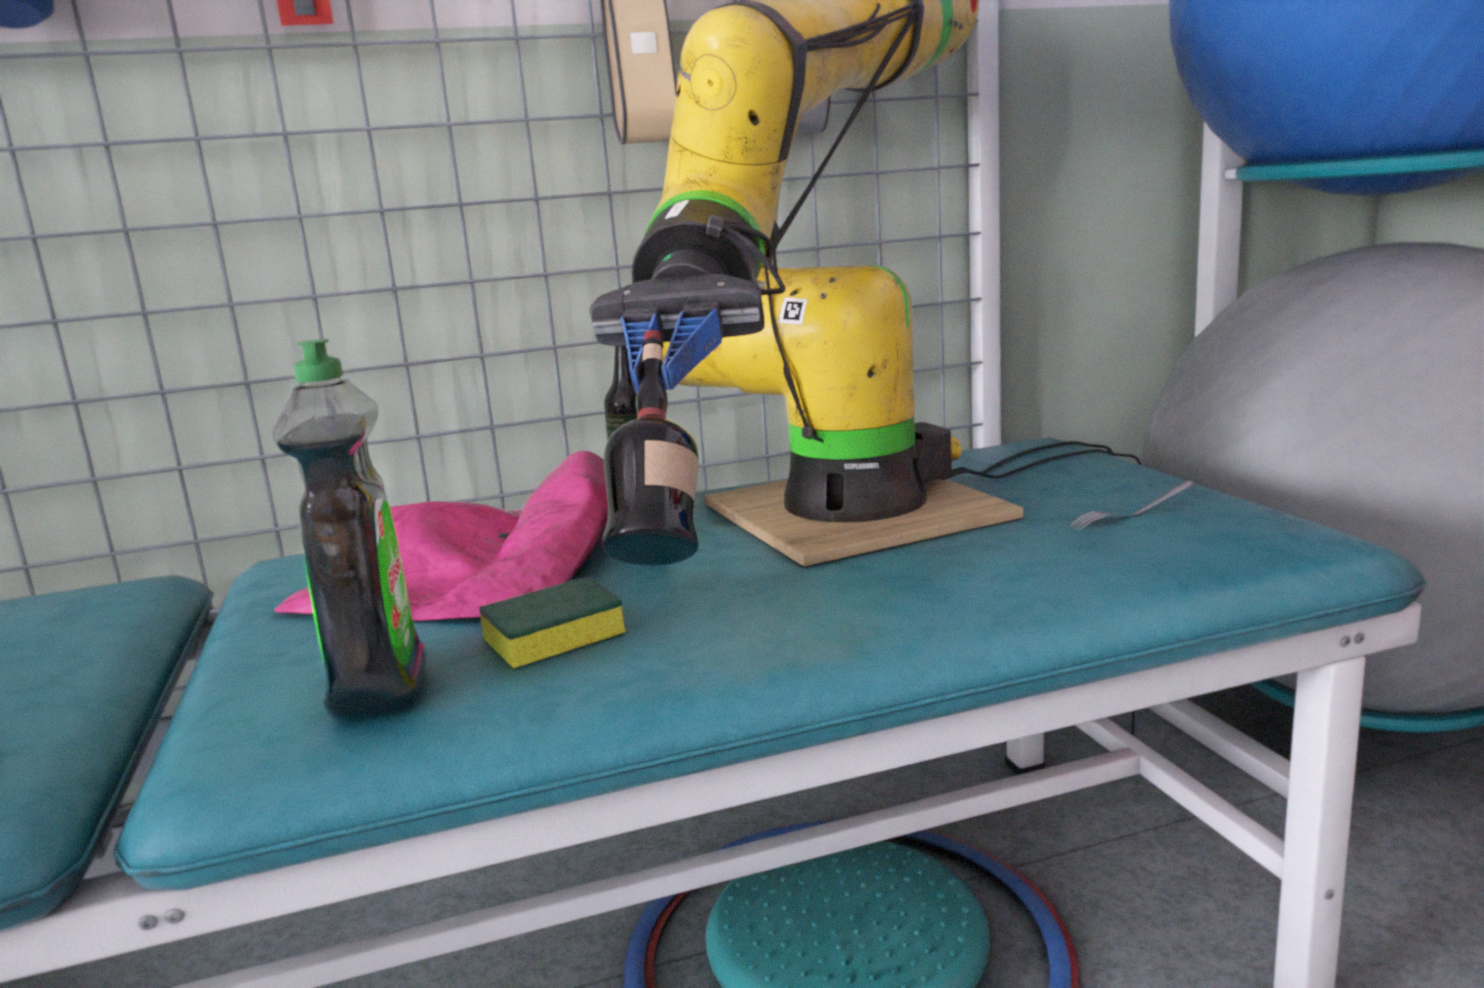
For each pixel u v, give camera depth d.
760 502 1.192
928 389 1.712
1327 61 1.230
